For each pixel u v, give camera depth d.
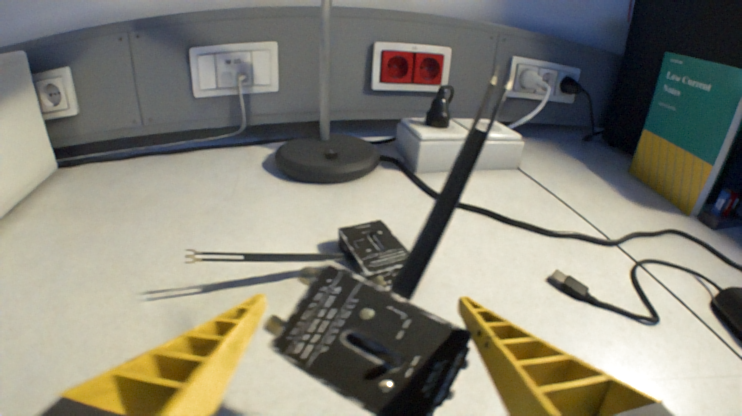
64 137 0.426
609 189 0.456
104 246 0.273
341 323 0.121
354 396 0.106
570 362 0.080
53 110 0.389
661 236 0.341
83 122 0.425
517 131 0.733
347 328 0.120
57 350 0.168
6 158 0.291
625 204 0.414
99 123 0.436
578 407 0.068
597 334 0.216
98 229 0.296
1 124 0.279
